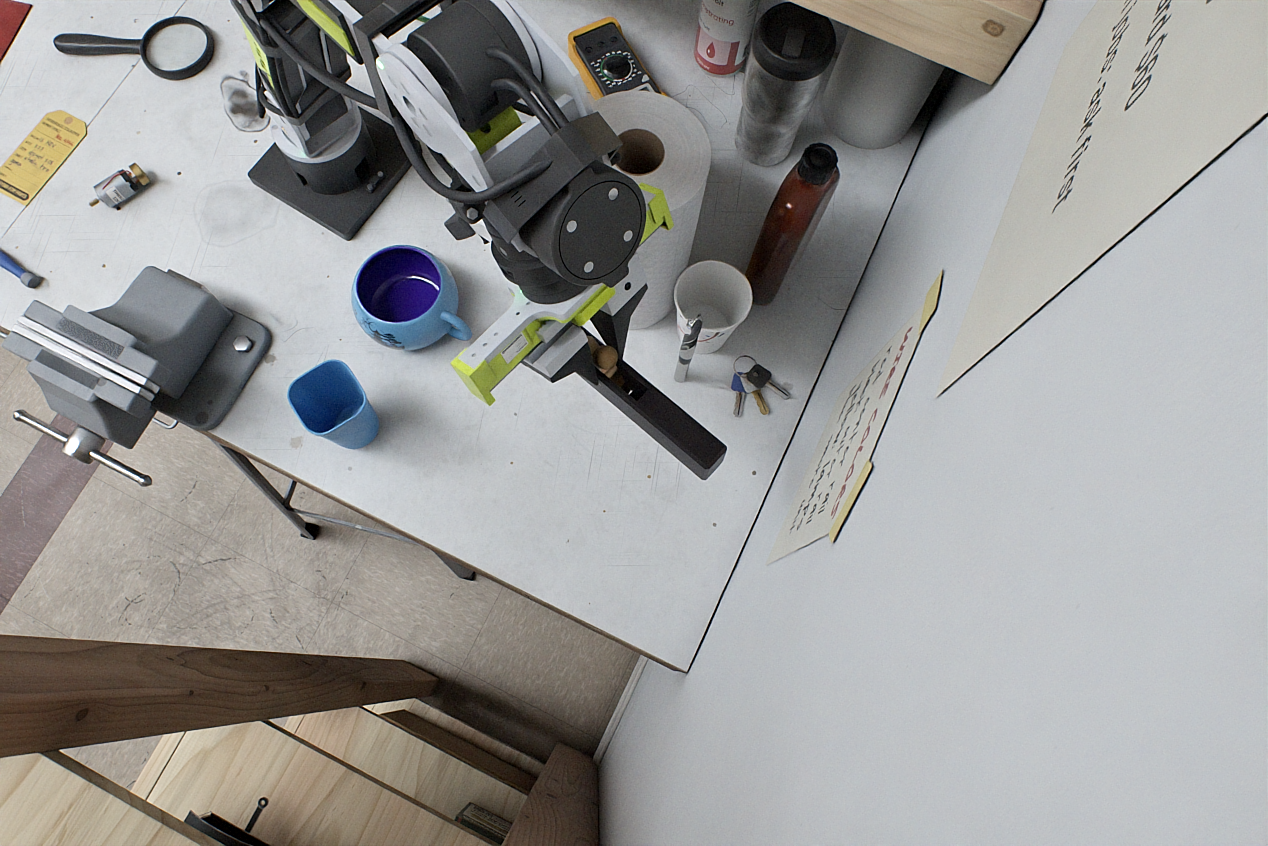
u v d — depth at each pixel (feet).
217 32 3.214
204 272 2.935
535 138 1.370
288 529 5.679
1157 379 0.567
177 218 2.990
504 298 2.935
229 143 3.079
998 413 0.865
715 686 1.933
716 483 2.773
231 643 5.465
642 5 3.296
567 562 2.690
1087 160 0.942
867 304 2.479
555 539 2.710
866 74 2.808
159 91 3.135
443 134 1.327
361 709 3.762
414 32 1.318
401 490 2.740
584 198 1.339
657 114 2.274
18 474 5.733
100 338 2.423
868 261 3.071
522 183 1.308
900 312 1.803
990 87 2.002
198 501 5.715
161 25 3.175
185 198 3.013
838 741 0.883
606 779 3.931
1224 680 0.377
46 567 5.565
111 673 1.872
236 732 2.646
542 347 1.791
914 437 1.174
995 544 0.715
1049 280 0.884
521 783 4.437
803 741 1.012
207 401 2.757
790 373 2.885
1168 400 0.540
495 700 5.412
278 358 2.854
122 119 3.098
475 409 2.822
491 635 5.523
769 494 2.736
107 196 2.923
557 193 1.336
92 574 5.561
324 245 2.974
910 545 0.957
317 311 2.905
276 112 2.429
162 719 1.994
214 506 5.708
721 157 3.113
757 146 2.998
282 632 5.493
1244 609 0.385
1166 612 0.442
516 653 5.496
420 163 1.430
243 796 2.595
